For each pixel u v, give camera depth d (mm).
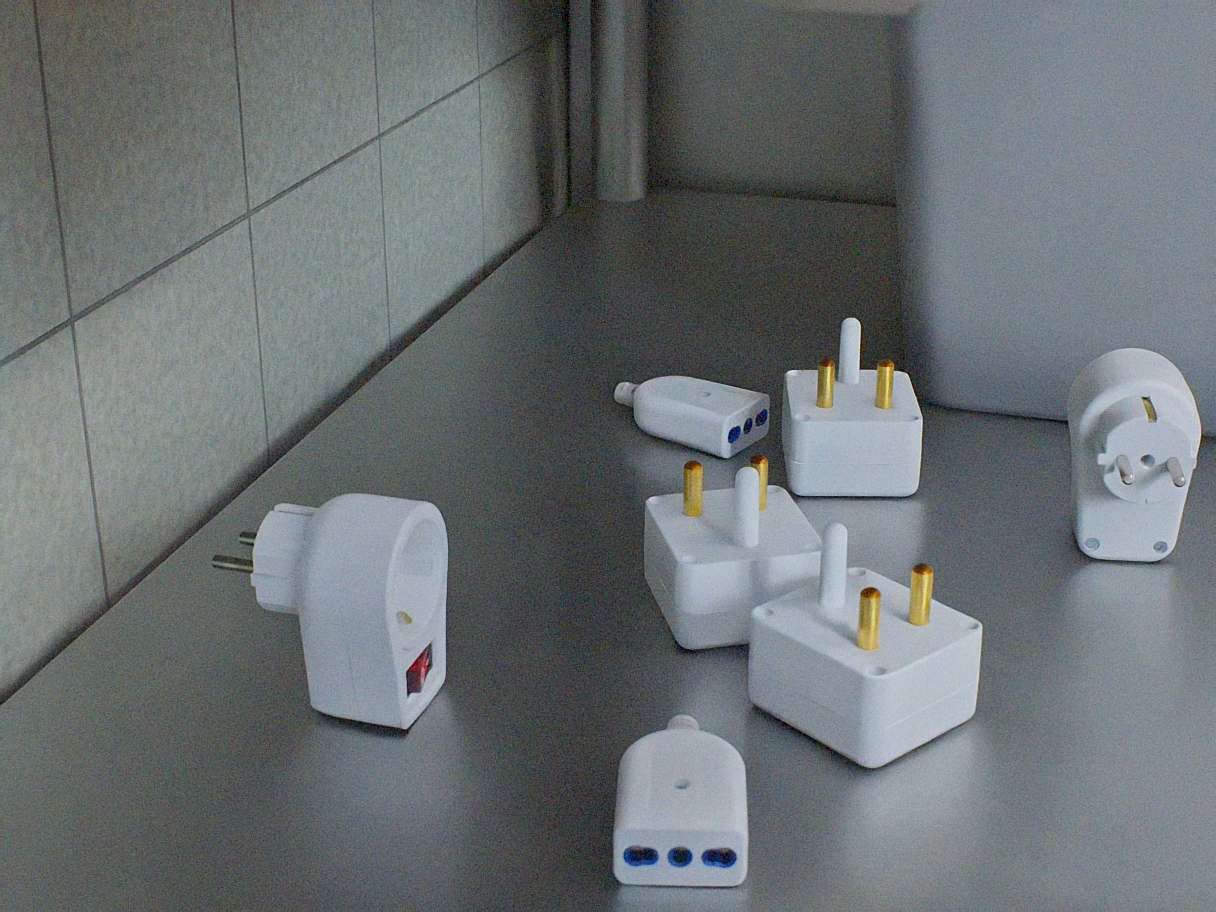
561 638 686
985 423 874
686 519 695
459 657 674
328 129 913
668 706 642
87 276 717
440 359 953
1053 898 542
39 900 541
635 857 549
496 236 1168
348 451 845
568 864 559
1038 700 645
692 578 663
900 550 752
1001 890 546
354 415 884
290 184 879
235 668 666
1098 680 657
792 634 614
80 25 691
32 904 539
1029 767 606
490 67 1122
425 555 640
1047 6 782
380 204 986
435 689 646
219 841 569
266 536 618
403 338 1039
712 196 1232
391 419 880
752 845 568
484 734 626
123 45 722
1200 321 829
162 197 766
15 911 536
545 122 1235
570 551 752
